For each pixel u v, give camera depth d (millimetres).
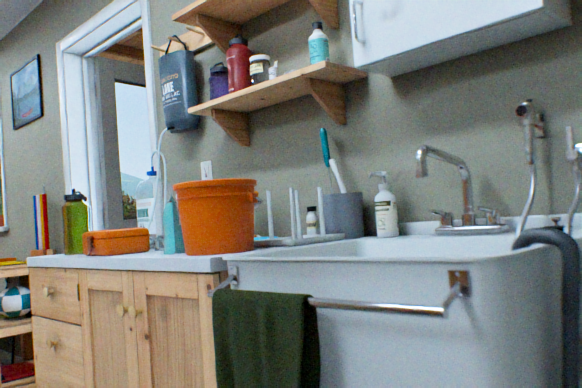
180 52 2051
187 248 1226
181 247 1367
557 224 1131
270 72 1645
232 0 1728
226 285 1033
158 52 2361
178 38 2104
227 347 967
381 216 1404
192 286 1159
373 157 1547
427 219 1427
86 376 1565
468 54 1324
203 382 1154
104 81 3220
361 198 1507
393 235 1397
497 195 1288
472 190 1334
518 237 831
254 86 1621
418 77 1433
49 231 3333
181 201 1222
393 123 1494
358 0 1361
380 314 809
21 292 3068
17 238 3762
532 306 771
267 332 870
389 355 804
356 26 1328
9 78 3780
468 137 1337
